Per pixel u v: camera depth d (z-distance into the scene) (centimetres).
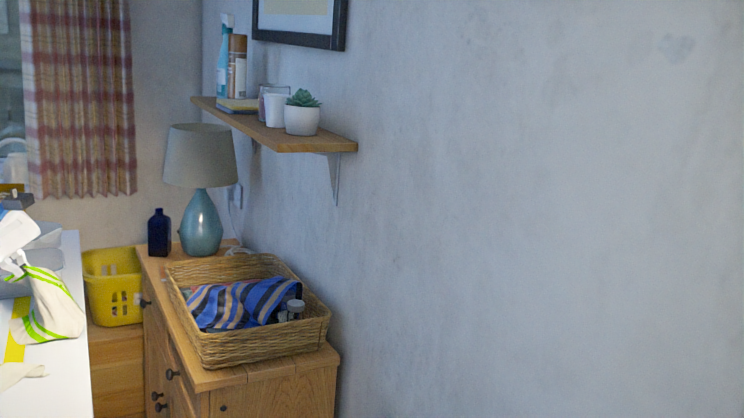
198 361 137.7
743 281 61.4
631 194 72.5
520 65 87.8
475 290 100.6
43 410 104.3
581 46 77.8
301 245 169.0
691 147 65.4
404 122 116.9
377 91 125.5
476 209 99.0
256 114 165.7
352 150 134.1
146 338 207.3
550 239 84.7
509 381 94.4
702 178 64.6
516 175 90.0
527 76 86.7
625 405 75.2
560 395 84.9
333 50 137.9
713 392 65.0
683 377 68.0
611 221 75.4
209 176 187.2
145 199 264.1
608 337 76.9
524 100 87.6
